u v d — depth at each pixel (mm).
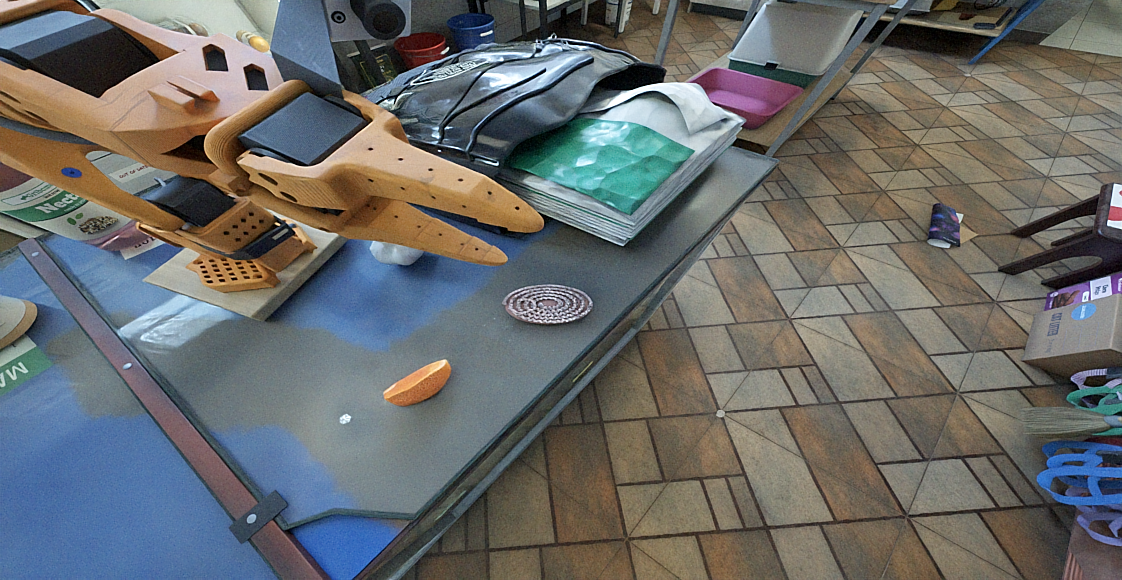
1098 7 2470
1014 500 924
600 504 965
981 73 2073
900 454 996
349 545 238
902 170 1645
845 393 1097
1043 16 2133
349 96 116
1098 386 1053
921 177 1613
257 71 128
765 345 1198
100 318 346
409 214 156
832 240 1435
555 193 336
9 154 184
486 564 905
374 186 112
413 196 112
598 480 998
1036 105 1873
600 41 2565
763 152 1769
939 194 1548
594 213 333
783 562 877
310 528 244
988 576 844
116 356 321
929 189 1568
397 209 155
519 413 275
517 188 371
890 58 2222
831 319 1239
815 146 1775
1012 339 1166
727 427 1059
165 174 1383
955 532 893
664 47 1464
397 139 111
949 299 1260
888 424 1041
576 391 993
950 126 1810
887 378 1116
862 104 1958
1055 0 2065
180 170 129
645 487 982
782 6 1567
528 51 432
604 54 387
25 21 113
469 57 430
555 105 338
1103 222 1069
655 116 326
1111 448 827
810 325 1231
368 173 106
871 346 1177
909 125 1832
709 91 1812
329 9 133
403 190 110
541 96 343
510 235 378
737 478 983
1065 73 2029
